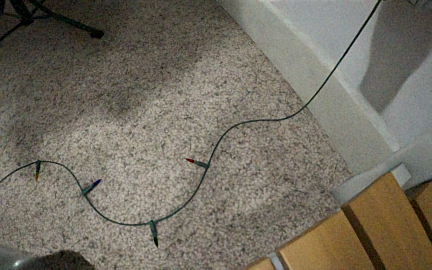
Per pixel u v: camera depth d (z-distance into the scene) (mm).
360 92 293
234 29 485
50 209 292
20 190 298
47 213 289
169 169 335
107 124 362
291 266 135
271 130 375
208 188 327
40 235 273
